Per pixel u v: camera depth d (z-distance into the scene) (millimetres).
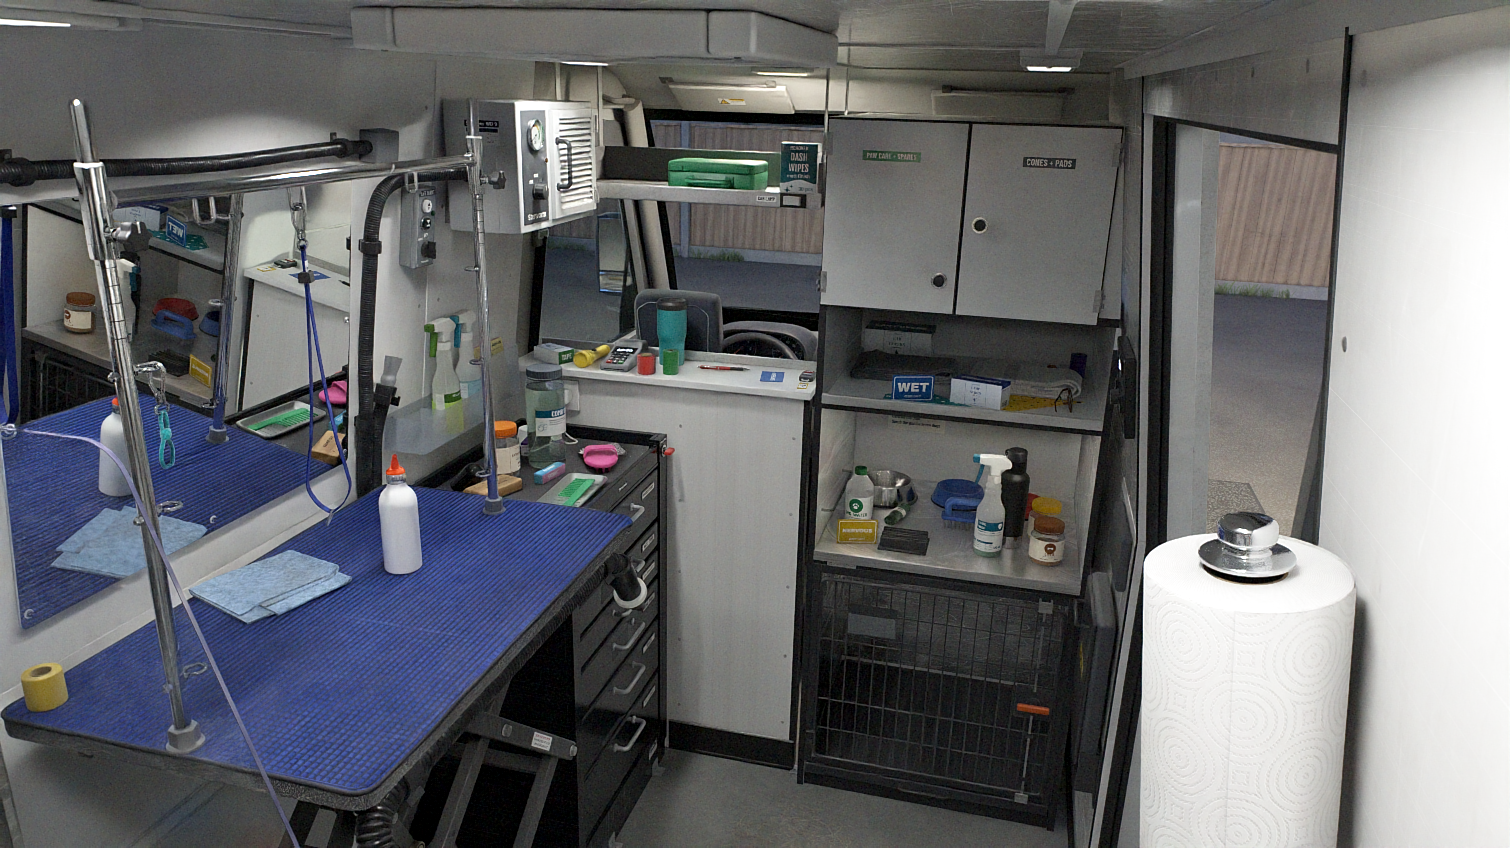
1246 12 783
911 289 2402
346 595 1752
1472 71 434
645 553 2674
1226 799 573
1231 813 572
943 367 2698
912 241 2369
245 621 1652
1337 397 641
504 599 1755
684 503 2801
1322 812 573
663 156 2940
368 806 1288
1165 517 2025
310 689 1480
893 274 2402
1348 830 629
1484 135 423
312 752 1343
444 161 1784
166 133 1527
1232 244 13509
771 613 2833
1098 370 2679
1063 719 2641
